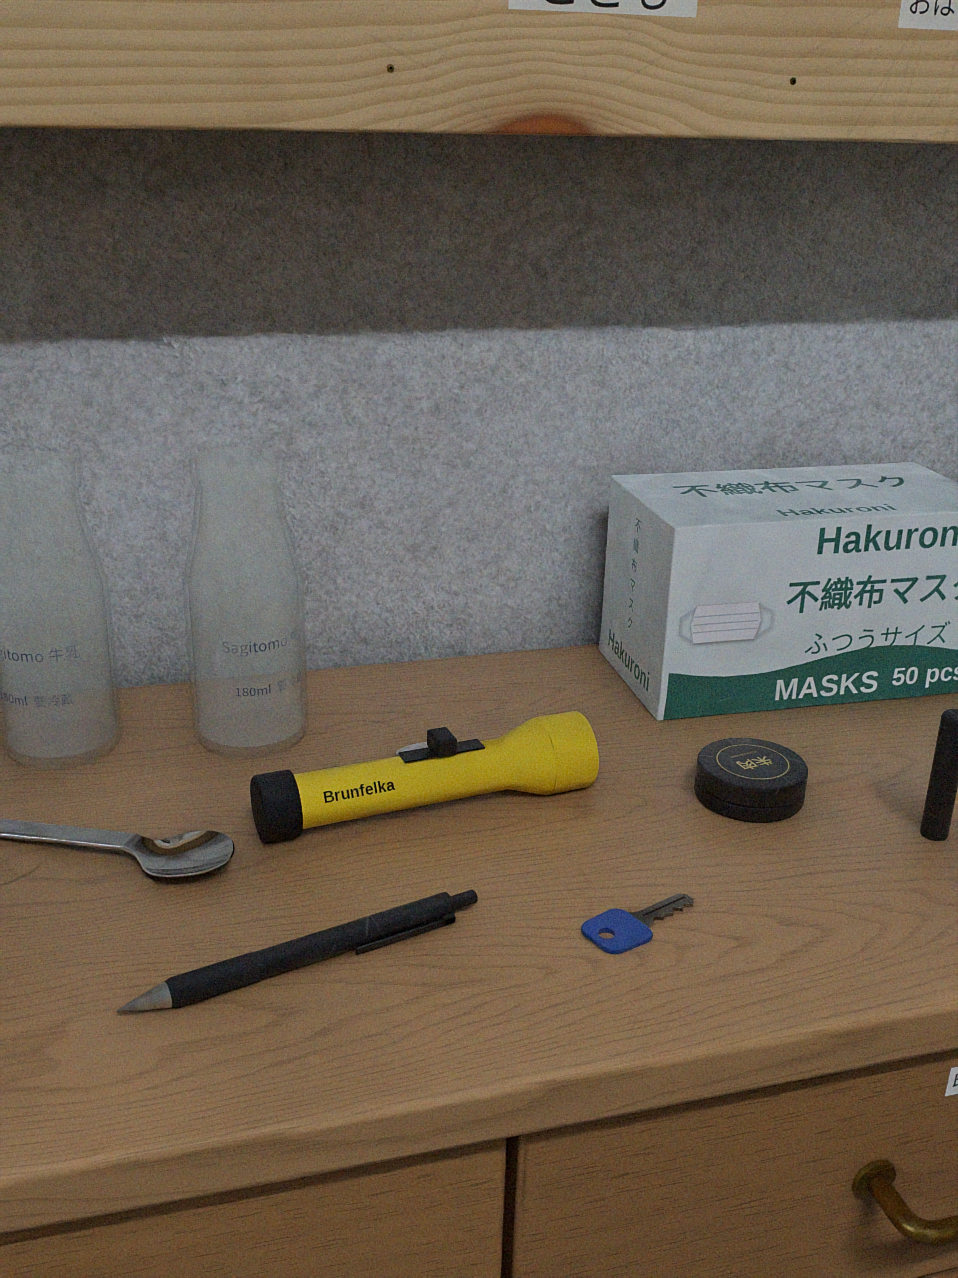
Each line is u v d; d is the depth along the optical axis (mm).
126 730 628
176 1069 410
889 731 645
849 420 749
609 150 649
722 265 690
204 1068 410
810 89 568
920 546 647
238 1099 398
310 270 632
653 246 675
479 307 662
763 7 548
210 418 647
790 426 740
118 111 496
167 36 491
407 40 515
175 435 646
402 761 549
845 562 640
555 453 706
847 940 481
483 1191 438
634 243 672
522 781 565
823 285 710
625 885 513
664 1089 425
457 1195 435
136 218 601
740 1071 432
